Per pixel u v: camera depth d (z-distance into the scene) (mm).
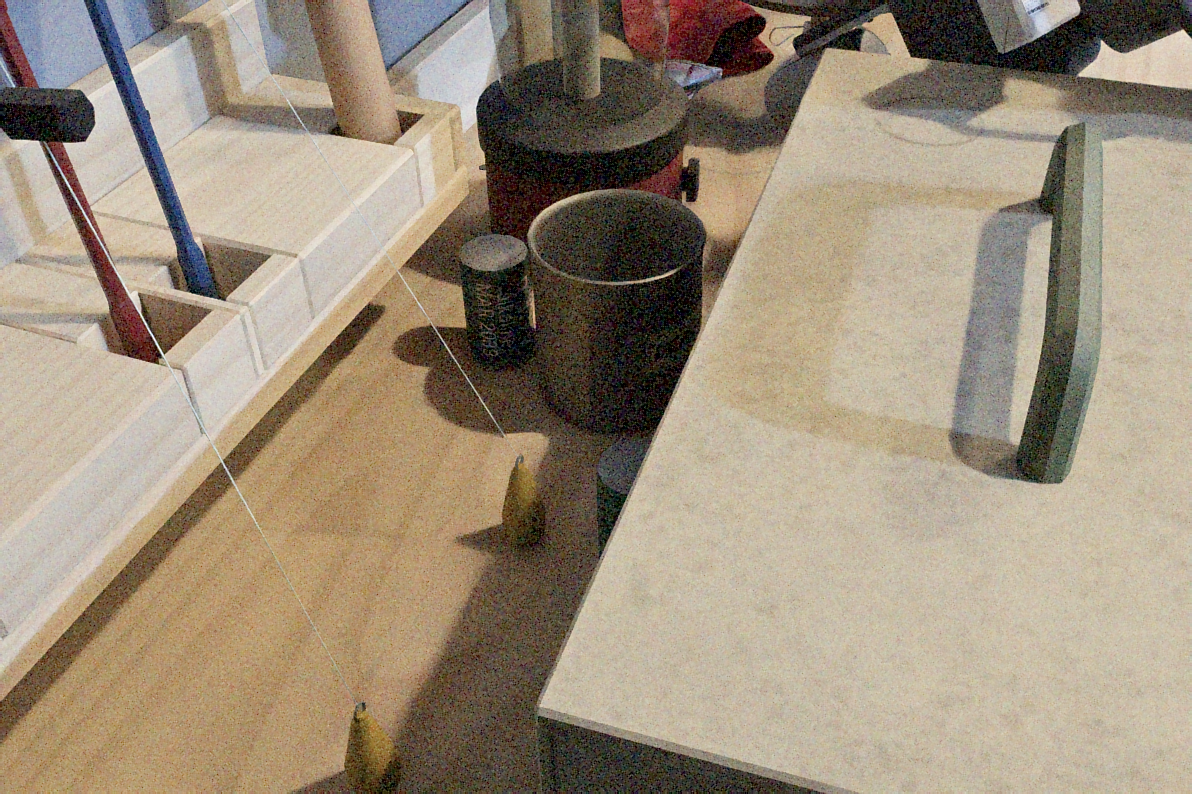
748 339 357
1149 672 261
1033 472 307
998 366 345
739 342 356
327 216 487
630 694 259
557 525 522
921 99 479
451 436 569
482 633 477
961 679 261
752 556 290
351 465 555
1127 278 378
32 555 362
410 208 540
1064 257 321
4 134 462
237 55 568
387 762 406
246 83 579
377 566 505
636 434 568
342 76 522
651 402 558
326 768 430
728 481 310
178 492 424
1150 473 309
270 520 528
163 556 512
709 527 297
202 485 546
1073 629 271
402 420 579
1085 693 257
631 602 279
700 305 553
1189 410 328
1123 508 300
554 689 261
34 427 388
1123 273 381
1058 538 292
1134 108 469
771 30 934
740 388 340
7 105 315
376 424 577
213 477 550
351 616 485
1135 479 308
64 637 479
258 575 503
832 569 286
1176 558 287
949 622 273
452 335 632
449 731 441
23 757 436
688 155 780
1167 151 442
